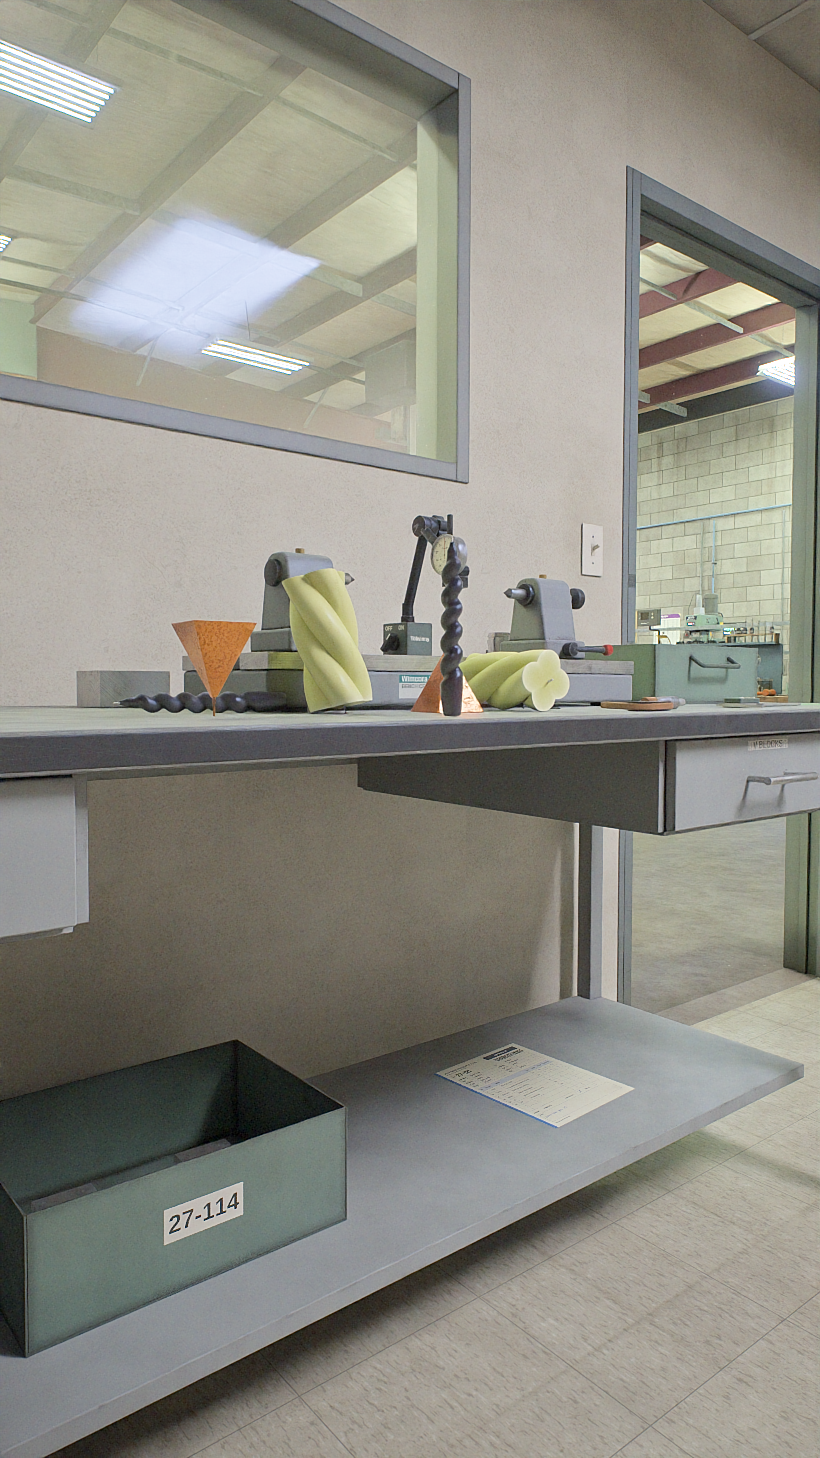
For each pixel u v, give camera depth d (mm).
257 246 9151
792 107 2628
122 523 1469
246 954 1631
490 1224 1238
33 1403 914
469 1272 1429
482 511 1944
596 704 1467
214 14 1652
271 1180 1153
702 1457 1089
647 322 10815
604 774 1232
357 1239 1185
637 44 2203
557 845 2120
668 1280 1412
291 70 6411
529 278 2007
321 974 1730
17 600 1374
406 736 867
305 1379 1209
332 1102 1244
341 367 12517
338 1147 1215
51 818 688
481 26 1899
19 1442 867
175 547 1525
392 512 1798
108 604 1459
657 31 2248
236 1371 1222
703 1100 1583
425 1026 1892
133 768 706
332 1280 1103
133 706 1014
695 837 5498
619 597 2228
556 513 2083
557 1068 1712
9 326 10795
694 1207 1609
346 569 1736
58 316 11244
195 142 7680
